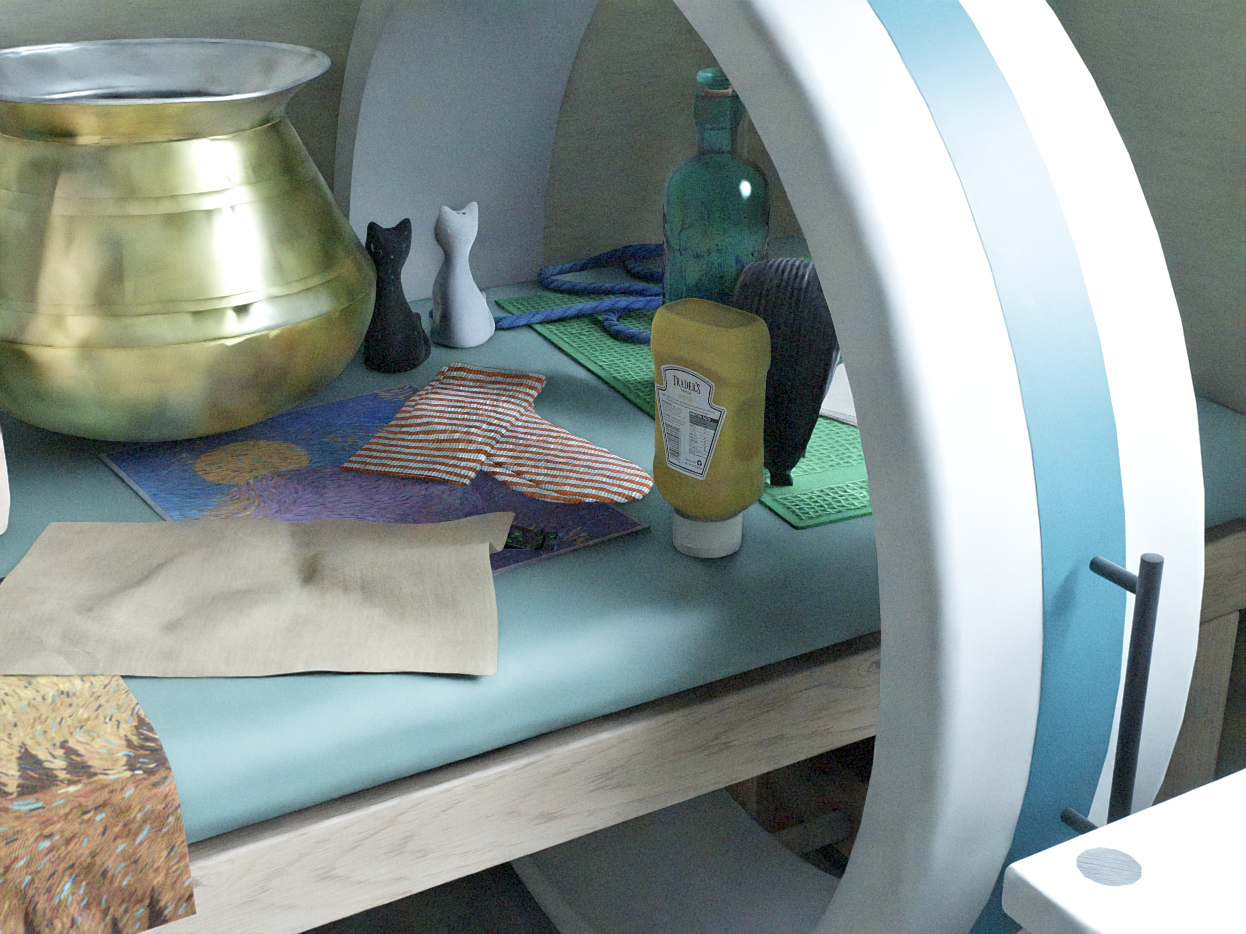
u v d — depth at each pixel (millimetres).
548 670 925
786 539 1043
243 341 1074
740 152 1791
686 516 1025
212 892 885
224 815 851
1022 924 581
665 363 993
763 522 1065
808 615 1004
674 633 962
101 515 1081
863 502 1085
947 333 883
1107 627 949
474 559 954
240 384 1090
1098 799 1012
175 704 873
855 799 1679
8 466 1153
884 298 876
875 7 943
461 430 1175
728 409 970
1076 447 917
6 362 1068
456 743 907
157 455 1165
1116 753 930
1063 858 586
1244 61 1223
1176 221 1308
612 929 1360
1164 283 954
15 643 926
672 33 1702
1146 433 941
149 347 1051
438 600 950
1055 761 967
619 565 1013
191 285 1061
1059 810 995
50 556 1024
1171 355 951
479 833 962
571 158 1693
